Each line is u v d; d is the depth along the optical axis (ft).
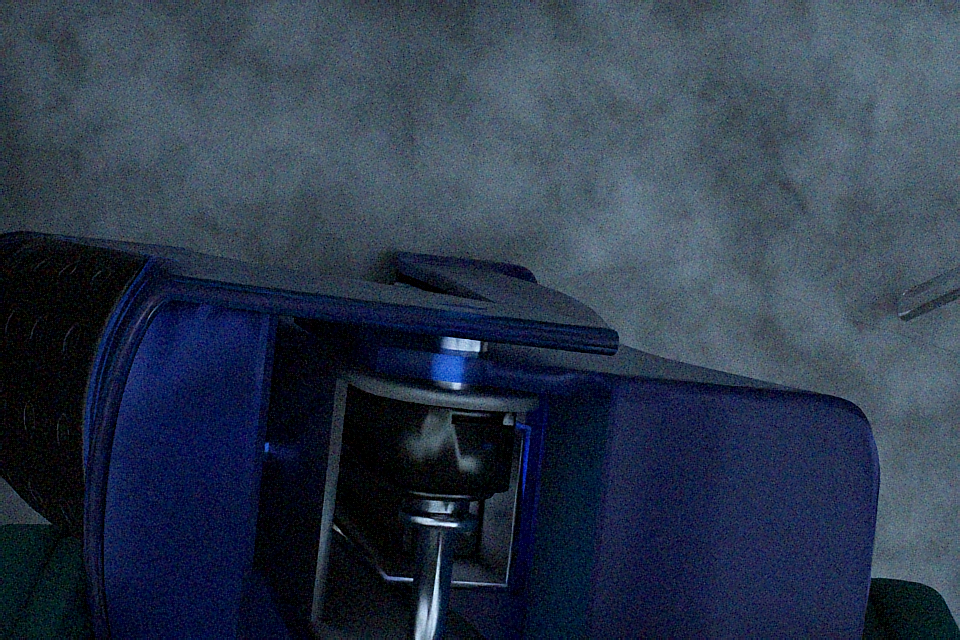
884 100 1.127
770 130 1.113
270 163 1.051
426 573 0.514
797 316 1.125
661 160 1.100
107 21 1.026
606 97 1.090
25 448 0.737
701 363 1.114
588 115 1.088
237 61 1.043
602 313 1.099
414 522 0.509
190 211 1.044
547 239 1.088
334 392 0.543
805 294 1.125
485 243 1.081
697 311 1.111
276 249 1.055
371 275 1.068
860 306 1.133
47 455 0.717
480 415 0.505
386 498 0.628
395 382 0.510
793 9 1.110
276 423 0.623
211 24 1.039
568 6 1.081
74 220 1.030
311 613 0.546
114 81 1.030
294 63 1.050
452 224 1.076
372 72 1.060
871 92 1.124
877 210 1.131
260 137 1.049
